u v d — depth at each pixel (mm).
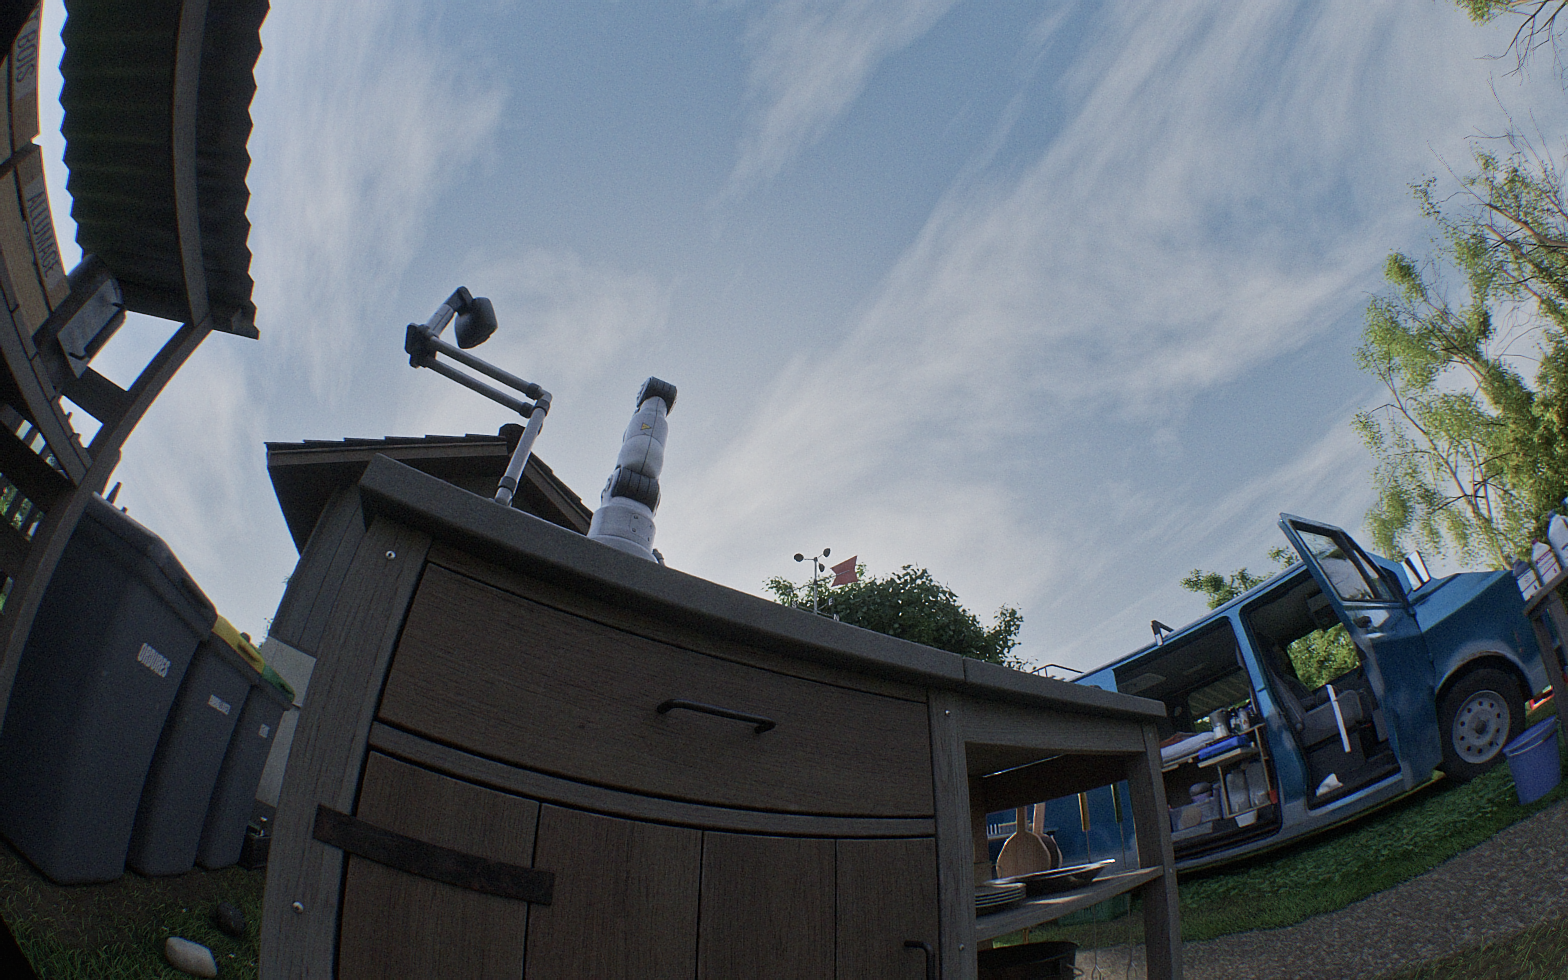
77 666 333
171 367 573
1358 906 773
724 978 336
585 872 338
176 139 330
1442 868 575
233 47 321
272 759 1820
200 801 750
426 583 388
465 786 324
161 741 626
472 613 402
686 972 325
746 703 511
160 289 575
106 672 398
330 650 306
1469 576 1430
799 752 512
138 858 394
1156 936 666
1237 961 893
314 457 2619
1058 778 1105
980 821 1201
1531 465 3259
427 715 335
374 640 335
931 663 640
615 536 675
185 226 464
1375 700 2587
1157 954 640
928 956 405
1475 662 1342
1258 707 2477
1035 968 649
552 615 446
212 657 868
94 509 458
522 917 288
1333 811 1712
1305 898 1167
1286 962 703
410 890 251
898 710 613
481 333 777
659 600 485
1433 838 842
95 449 389
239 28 296
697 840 405
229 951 411
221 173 481
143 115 280
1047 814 3329
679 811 415
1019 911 578
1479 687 1182
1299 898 1209
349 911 211
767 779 476
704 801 432
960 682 657
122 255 449
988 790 1256
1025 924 524
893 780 553
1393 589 1843
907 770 571
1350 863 1123
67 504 317
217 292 661
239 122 436
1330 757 2015
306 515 3047
